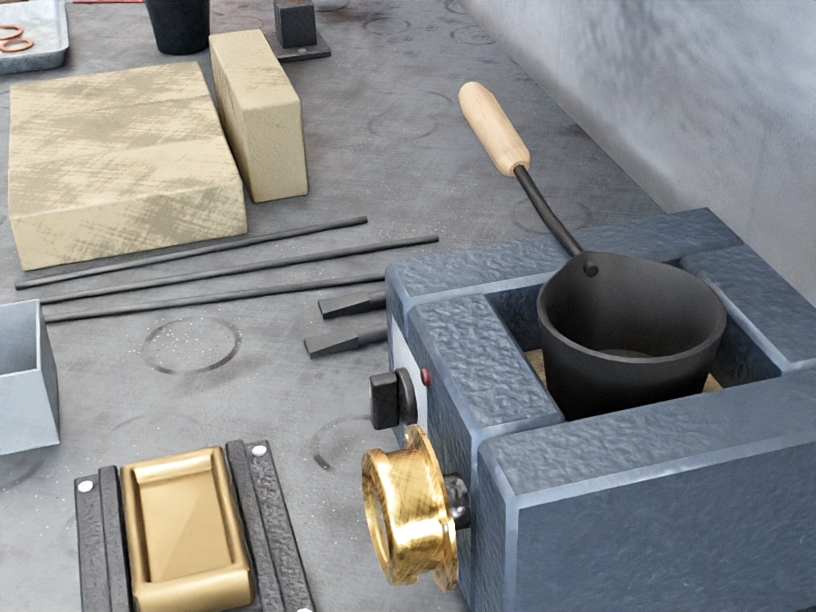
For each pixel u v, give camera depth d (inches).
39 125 49.64
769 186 42.72
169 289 42.88
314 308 41.55
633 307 30.53
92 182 44.95
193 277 43.20
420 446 26.52
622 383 26.81
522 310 30.98
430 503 25.74
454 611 29.52
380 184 49.57
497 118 35.60
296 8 61.31
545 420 25.68
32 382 34.03
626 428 25.24
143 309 41.57
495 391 26.47
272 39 63.67
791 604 28.20
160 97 51.88
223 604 28.97
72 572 30.99
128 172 45.61
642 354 30.95
